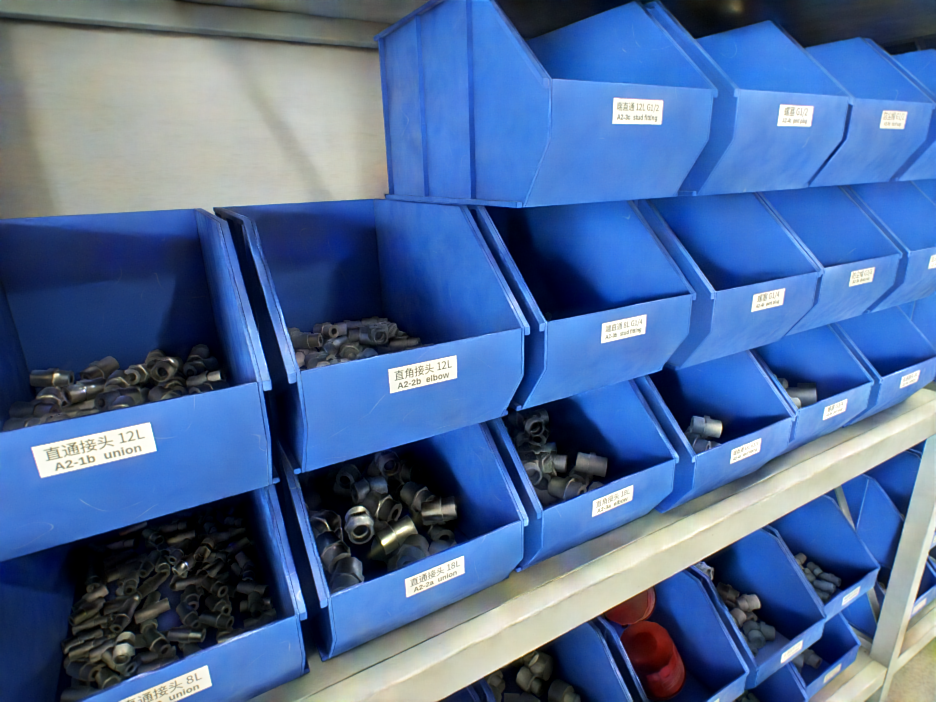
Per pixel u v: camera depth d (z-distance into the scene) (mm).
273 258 688
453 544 603
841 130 617
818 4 746
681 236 835
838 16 812
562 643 935
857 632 1302
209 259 553
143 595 573
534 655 917
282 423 490
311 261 712
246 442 372
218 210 592
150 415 337
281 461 518
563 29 670
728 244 768
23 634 430
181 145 725
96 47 656
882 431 893
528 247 816
